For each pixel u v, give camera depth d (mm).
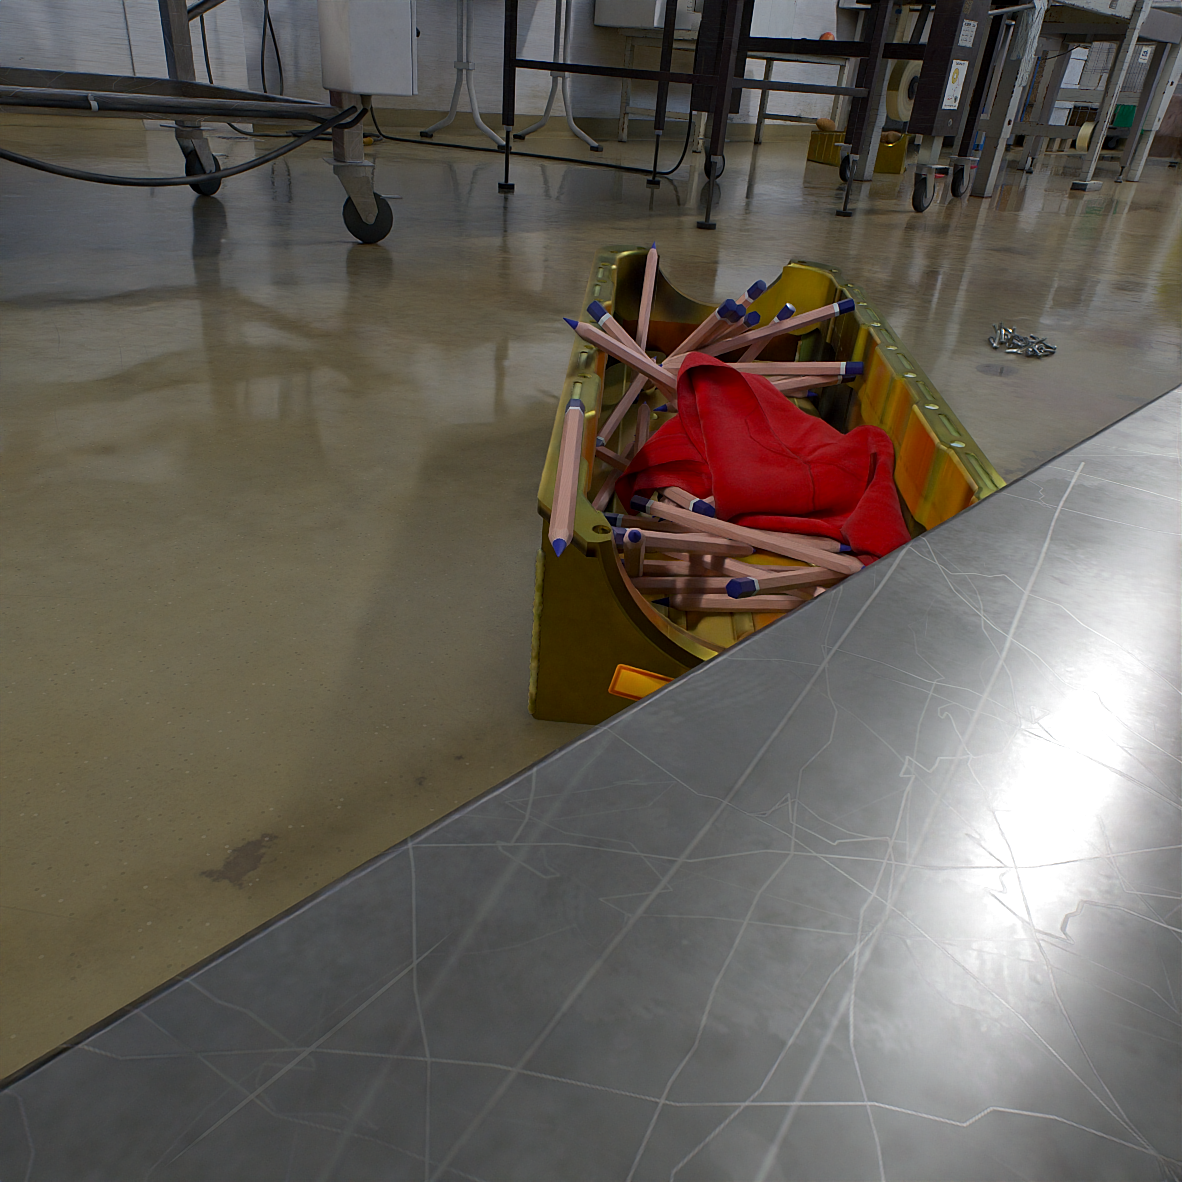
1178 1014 87
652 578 568
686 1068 78
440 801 456
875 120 3788
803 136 6418
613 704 511
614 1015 82
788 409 722
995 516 188
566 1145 72
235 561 651
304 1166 69
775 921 92
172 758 469
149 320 1175
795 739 118
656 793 107
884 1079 79
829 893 96
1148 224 3120
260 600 608
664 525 658
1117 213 3390
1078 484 208
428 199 2390
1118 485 209
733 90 3311
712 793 108
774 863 99
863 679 132
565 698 511
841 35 6310
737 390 683
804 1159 72
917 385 644
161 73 3300
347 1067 76
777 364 774
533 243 1930
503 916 90
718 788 109
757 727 120
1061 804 112
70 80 1839
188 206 1968
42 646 545
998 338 1396
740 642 139
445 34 4199
